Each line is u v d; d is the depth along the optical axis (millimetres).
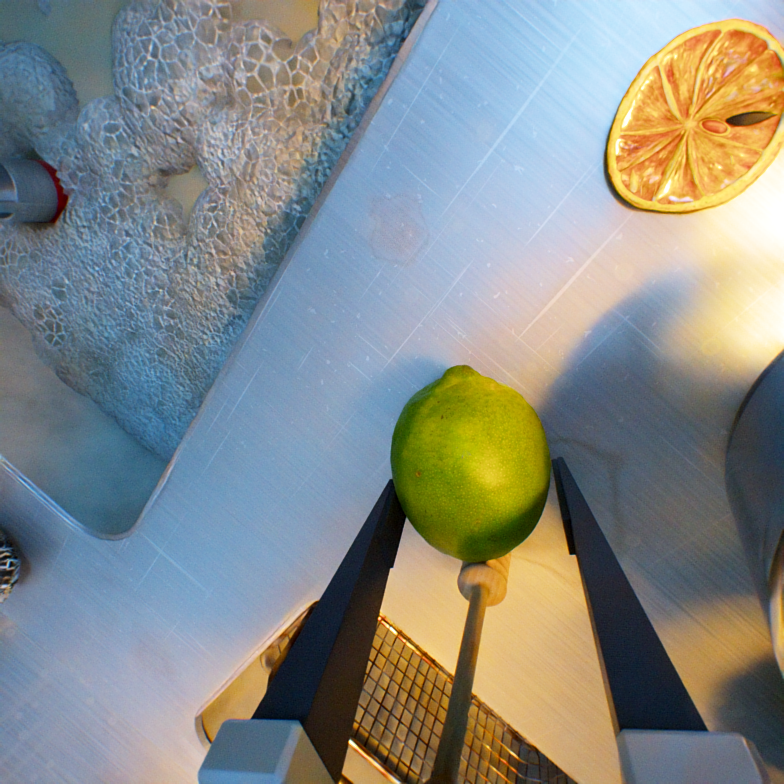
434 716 465
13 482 302
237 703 381
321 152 244
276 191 255
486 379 151
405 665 498
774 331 149
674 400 165
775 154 131
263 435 226
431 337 184
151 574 292
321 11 233
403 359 190
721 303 150
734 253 145
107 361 343
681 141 136
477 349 180
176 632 306
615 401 171
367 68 225
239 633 286
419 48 151
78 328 333
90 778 333
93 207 302
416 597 233
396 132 162
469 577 186
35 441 319
